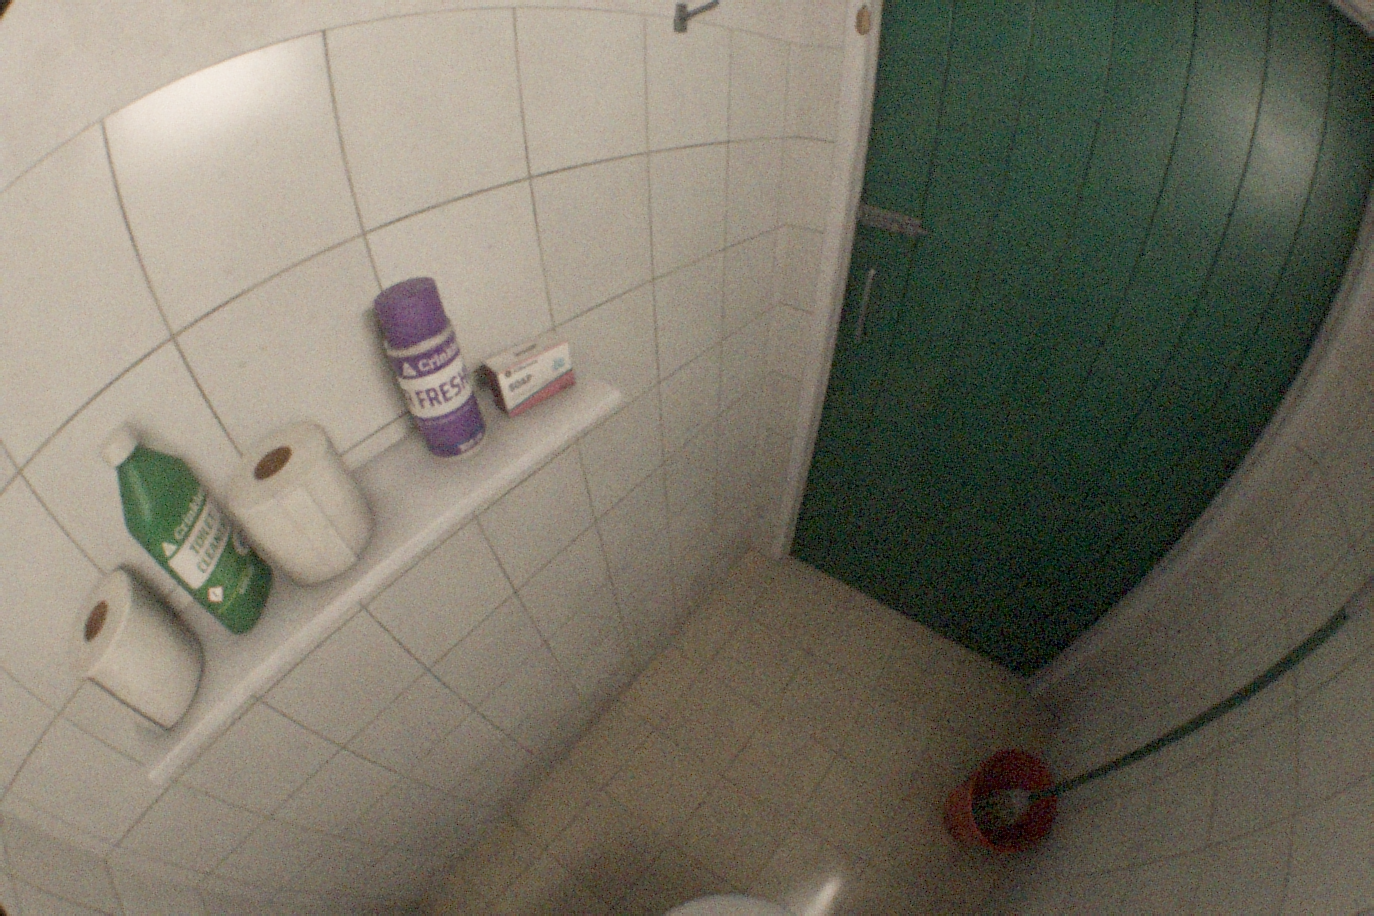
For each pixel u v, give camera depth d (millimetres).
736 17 550
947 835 1013
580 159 498
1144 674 840
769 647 1505
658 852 1026
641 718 1321
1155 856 426
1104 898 467
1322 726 222
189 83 136
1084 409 830
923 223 847
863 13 470
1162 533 814
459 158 379
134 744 214
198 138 170
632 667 1342
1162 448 738
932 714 1304
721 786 1172
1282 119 250
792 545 1730
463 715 751
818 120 790
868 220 914
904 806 1097
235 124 191
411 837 724
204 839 289
